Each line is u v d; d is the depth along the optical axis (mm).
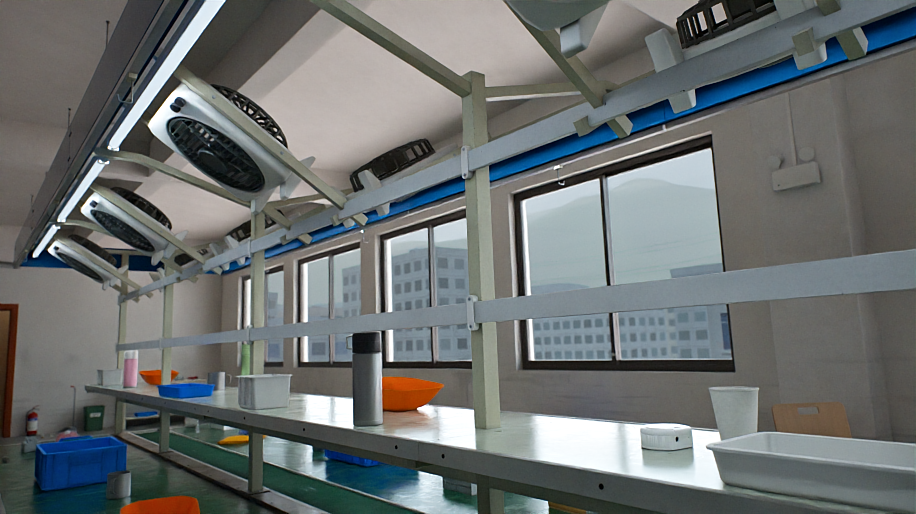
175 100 1617
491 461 988
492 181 2371
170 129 1779
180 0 1051
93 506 2200
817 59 1000
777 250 3931
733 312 4380
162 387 2715
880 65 3757
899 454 707
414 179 1531
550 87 1567
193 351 12584
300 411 1814
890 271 731
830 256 3688
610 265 5362
